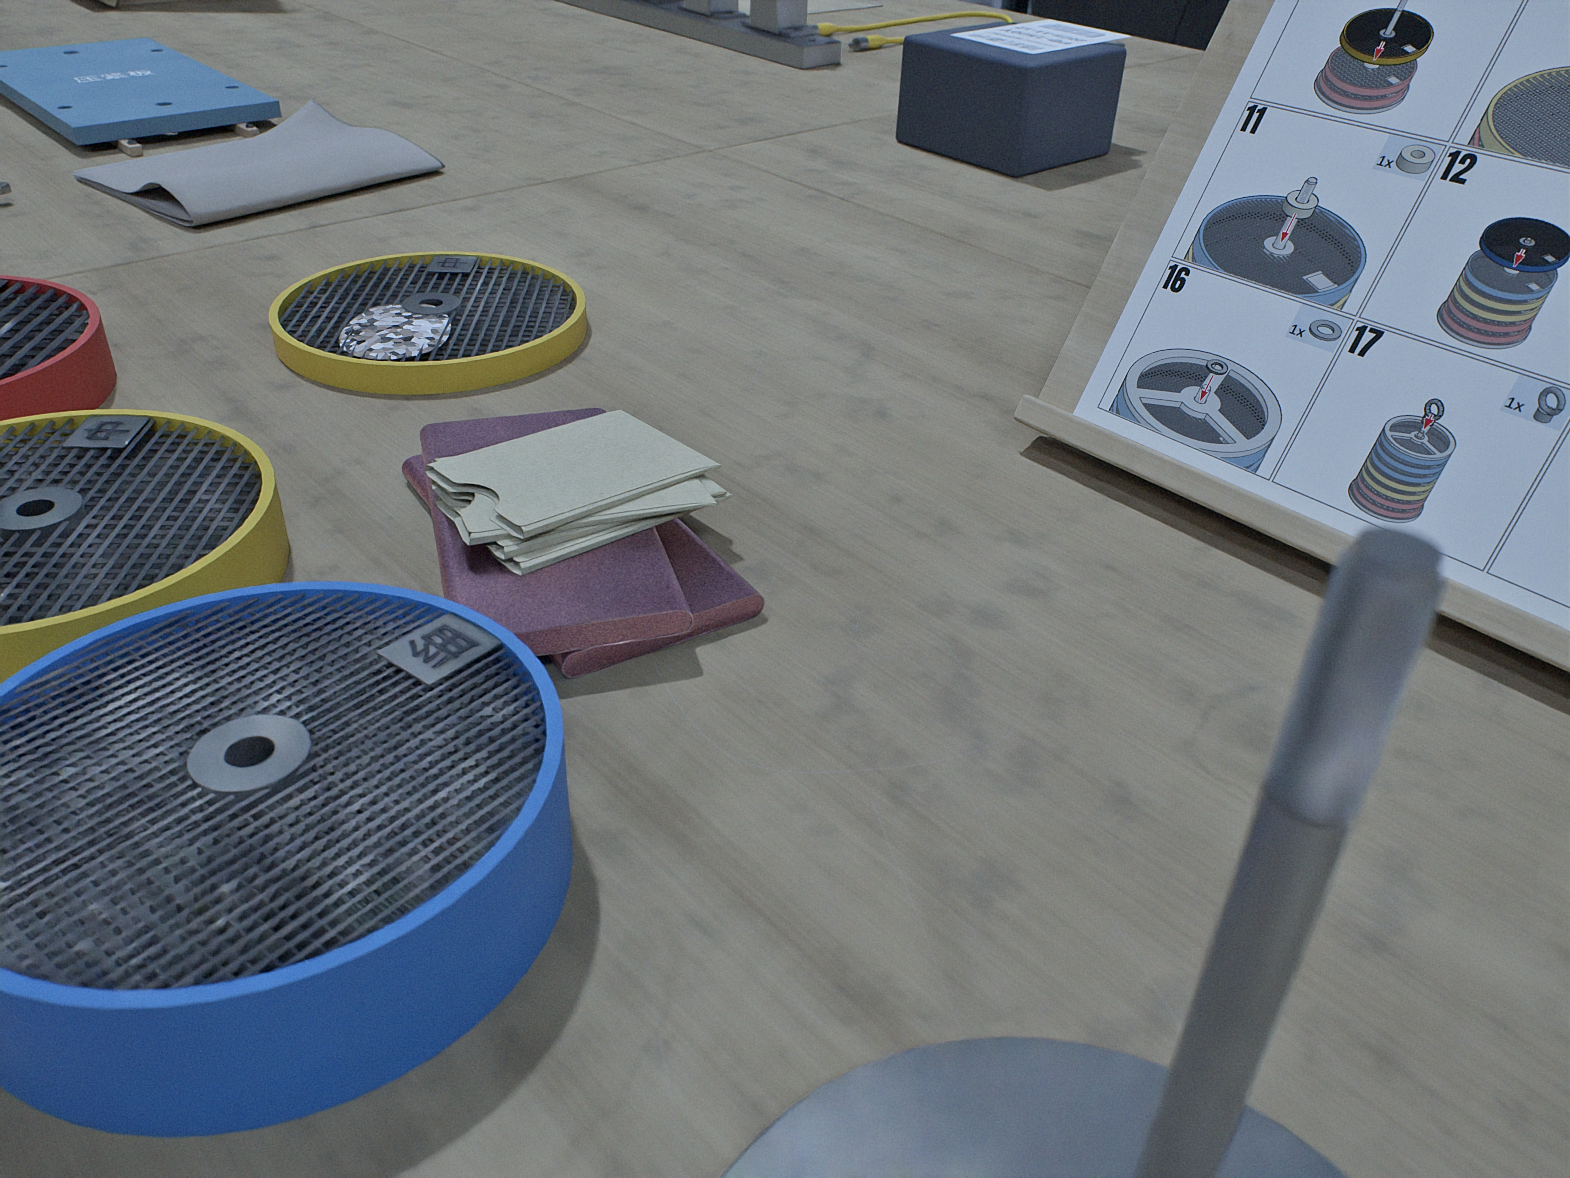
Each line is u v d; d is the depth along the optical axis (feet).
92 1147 0.880
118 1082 0.855
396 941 0.867
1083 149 3.037
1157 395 1.684
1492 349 1.438
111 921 0.890
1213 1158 0.560
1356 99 1.565
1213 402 1.634
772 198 2.736
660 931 1.054
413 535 1.553
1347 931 1.081
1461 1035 0.997
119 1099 0.866
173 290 2.180
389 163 2.714
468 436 1.630
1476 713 1.335
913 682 1.345
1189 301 1.670
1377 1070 0.968
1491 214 1.454
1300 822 0.450
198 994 0.822
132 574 1.348
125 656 1.159
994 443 1.813
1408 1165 0.903
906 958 1.040
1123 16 9.939
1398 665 0.412
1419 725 1.315
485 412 1.837
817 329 2.139
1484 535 1.421
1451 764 1.266
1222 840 1.166
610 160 2.932
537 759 1.026
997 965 1.037
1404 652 0.410
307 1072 0.882
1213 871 1.133
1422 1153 0.912
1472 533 1.429
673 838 1.143
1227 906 0.495
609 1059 0.951
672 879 1.102
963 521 1.628
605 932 1.051
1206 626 1.451
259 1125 0.894
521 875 0.964
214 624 1.198
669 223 2.573
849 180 2.867
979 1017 0.994
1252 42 1.659
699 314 2.176
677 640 1.385
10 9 4.096
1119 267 1.742
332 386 1.891
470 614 1.182
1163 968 1.041
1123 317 1.727
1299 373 1.570
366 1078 0.913
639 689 1.319
